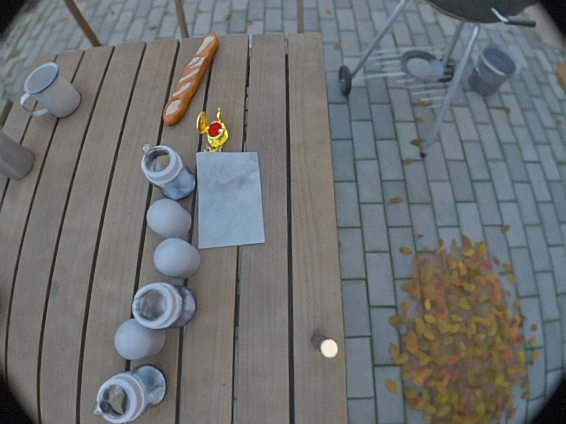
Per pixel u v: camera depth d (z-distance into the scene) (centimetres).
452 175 131.0
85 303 44.3
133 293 44.9
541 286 112.2
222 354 41.6
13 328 42.6
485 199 126.6
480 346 103.9
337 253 46.5
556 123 141.6
